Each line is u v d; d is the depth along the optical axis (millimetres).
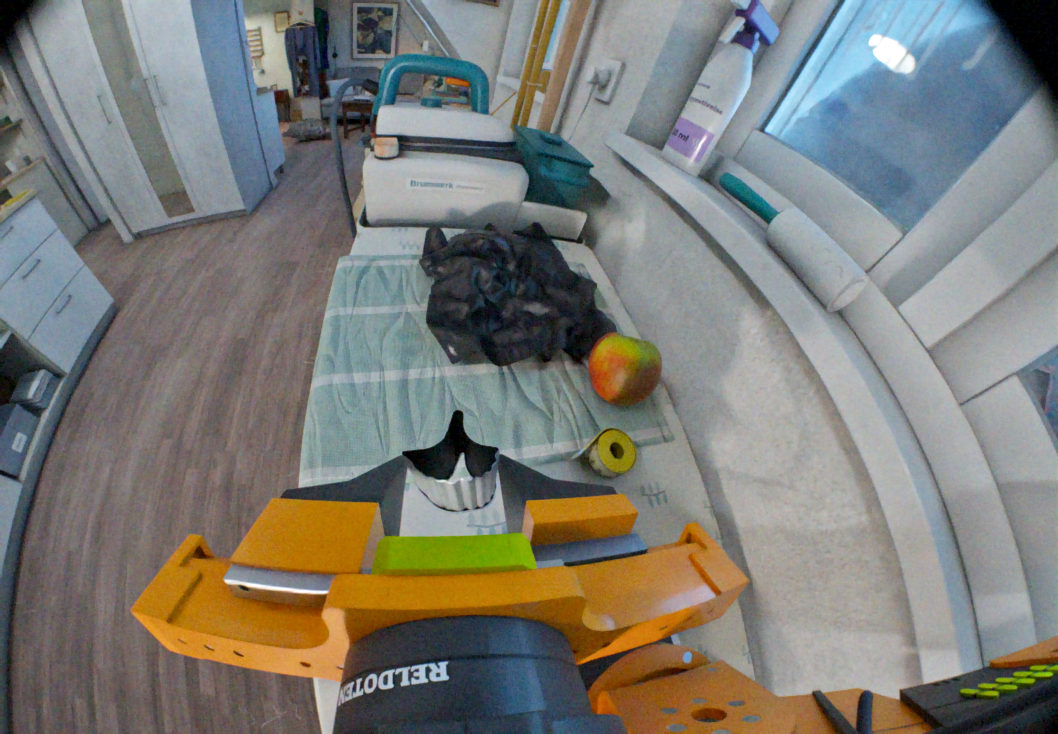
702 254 302
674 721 63
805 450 210
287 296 1359
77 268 651
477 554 59
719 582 76
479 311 293
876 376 165
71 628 378
